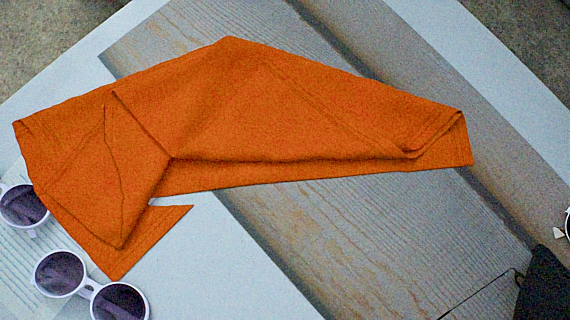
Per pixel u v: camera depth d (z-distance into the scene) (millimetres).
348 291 678
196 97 735
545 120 730
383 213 703
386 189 711
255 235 701
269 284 685
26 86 769
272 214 707
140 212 703
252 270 690
